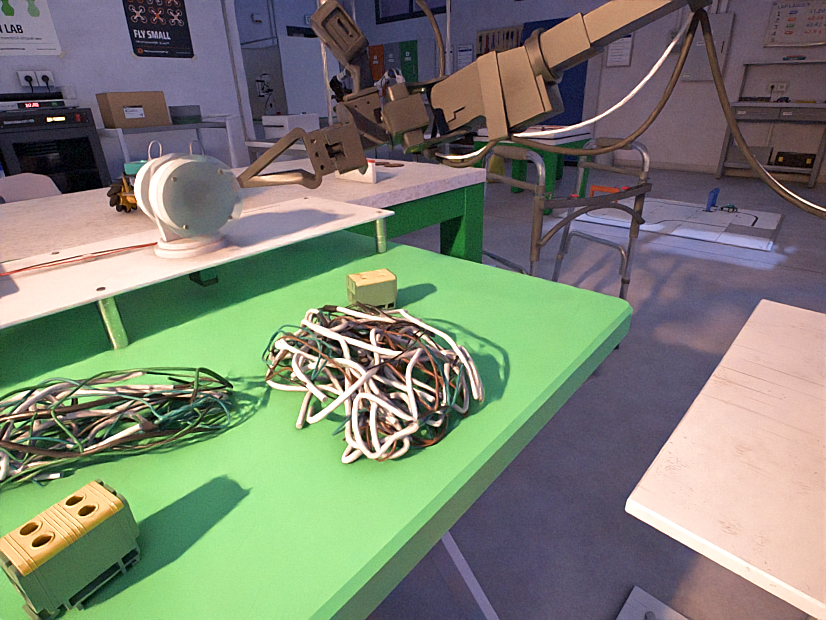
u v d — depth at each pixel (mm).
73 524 208
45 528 206
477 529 1090
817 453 322
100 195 1140
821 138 4870
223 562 237
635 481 1209
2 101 2323
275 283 601
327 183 1187
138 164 860
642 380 1634
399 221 1128
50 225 860
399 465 299
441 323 484
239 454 311
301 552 242
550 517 1114
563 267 2713
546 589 949
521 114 380
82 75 2812
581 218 3734
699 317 2074
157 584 226
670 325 2011
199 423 342
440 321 488
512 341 445
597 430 1399
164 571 232
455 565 775
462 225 1353
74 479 292
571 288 561
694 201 4256
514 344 439
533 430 362
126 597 220
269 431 332
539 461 1288
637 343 1875
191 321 503
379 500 273
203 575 230
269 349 406
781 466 312
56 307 397
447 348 411
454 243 1398
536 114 373
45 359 434
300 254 711
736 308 2149
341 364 345
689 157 5792
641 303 2227
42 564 194
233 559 238
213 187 495
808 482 298
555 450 1326
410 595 946
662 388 1586
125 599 219
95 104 2906
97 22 2794
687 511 281
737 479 303
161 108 2828
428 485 282
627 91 6005
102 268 489
